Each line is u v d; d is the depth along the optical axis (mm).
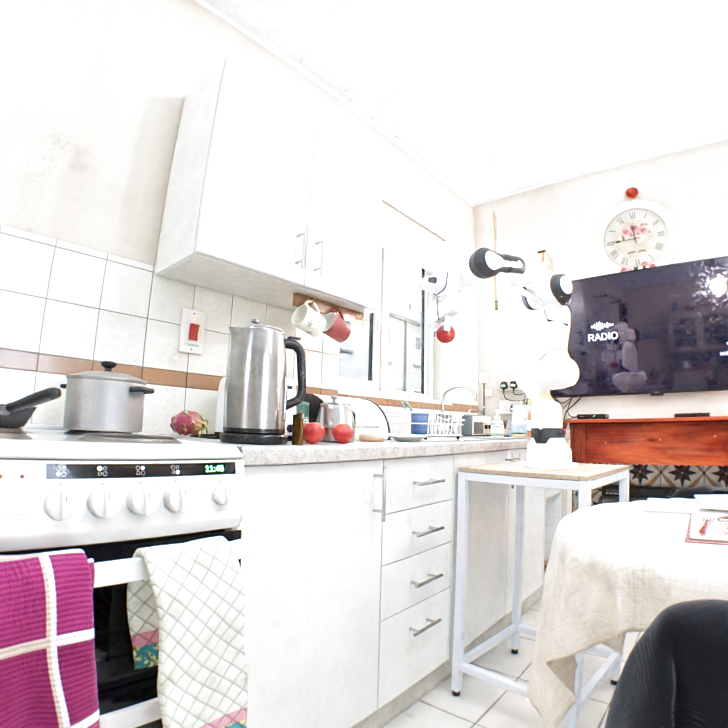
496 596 1768
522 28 1611
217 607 660
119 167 1256
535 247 2825
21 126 1026
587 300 2443
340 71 1917
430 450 1404
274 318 1697
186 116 1382
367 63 1864
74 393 936
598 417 2322
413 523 1343
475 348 3001
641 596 592
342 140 1641
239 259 1252
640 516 939
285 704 909
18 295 1021
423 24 1632
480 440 1816
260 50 1718
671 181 2290
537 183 2829
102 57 1202
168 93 1389
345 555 1106
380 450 1213
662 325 2173
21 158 1030
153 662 635
